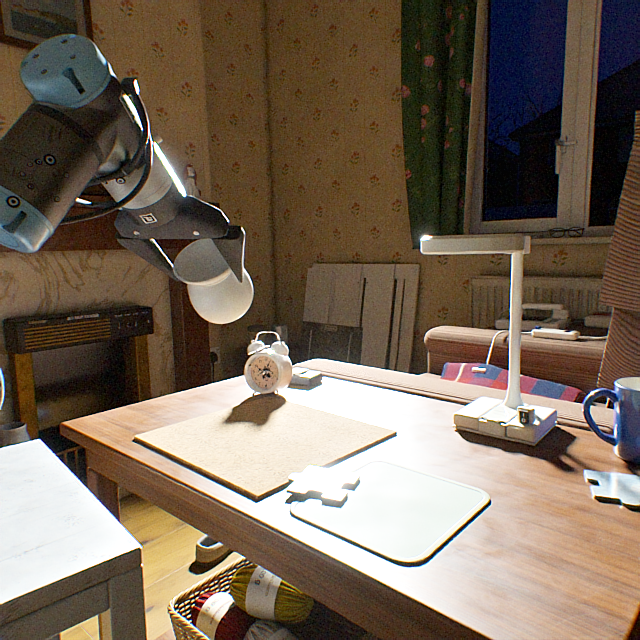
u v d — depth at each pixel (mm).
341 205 2892
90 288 2130
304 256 3126
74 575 402
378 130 2675
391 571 458
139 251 620
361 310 2884
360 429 793
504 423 801
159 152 493
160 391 2401
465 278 2449
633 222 824
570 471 647
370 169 2735
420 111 2384
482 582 442
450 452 711
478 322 2299
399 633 473
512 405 813
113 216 2076
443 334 1716
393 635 478
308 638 977
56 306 2038
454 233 2302
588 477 622
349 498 585
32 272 1967
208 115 2871
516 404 811
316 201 3011
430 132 2304
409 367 2596
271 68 3126
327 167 2927
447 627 401
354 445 731
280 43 3055
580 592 429
